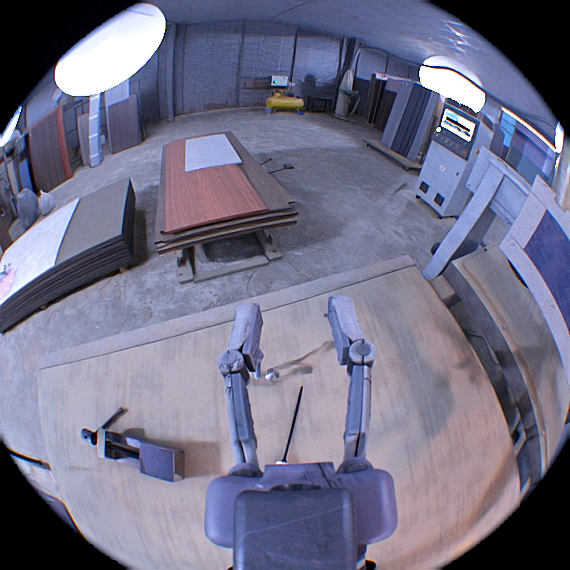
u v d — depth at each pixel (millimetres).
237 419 73
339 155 3747
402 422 387
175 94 5229
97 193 1797
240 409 76
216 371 435
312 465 52
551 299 312
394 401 417
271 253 1885
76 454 233
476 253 836
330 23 3342
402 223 2487
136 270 1702
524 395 411
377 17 1918
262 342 486
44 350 1074
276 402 409
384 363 473
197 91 5490
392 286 618
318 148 3878
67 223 1440
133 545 117
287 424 383
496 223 3401
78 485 175
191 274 1682
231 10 2309
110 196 1733
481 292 674
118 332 1344
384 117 6190
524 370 455
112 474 242
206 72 4979
